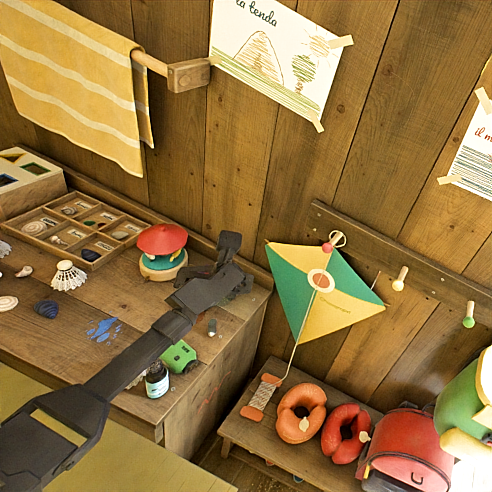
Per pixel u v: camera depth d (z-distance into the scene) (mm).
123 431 779
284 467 1162
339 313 1063
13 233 969
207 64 781
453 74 665
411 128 744
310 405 1250
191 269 736
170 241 976
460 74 662
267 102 809
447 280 904
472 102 681
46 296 903
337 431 1185
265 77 774
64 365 817
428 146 754
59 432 745
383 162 805
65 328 868
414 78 689
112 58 739
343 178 859
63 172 1116
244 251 1113
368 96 735
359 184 855
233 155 920
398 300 1026
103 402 490
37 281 921
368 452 1152
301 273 1021
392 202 855
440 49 649
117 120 830
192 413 1044
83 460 728
